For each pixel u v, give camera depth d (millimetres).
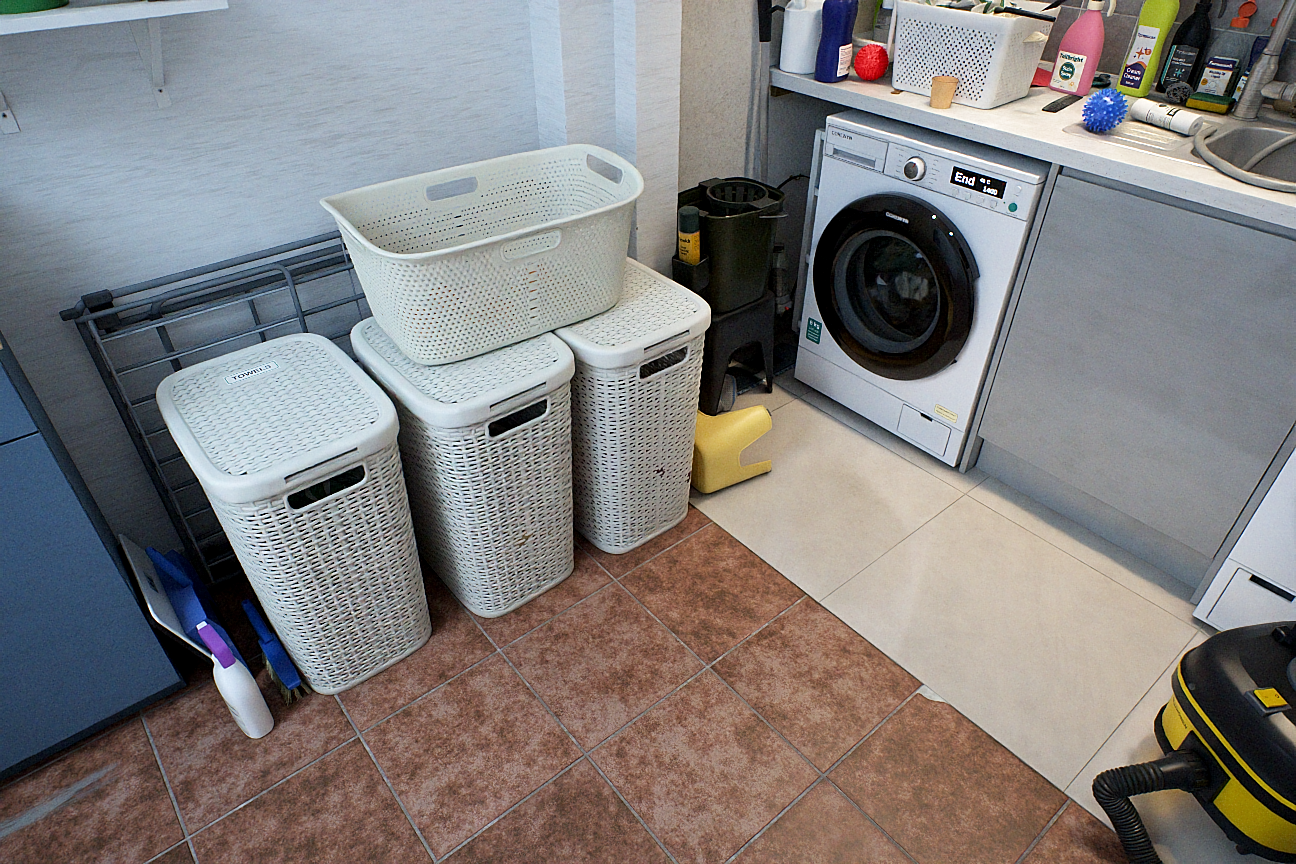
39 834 1466
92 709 1543
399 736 1622
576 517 2059
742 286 2279
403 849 1444
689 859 1430
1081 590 1927
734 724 1643
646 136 1968
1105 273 1757
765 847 1446
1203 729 1391
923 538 2067
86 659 1487
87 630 1462
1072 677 1732
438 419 1479
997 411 2105
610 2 1821
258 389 1526
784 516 2133
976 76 1891
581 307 1693
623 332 1693
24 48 1315
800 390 2602
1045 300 1886
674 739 1616
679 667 1753
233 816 1492
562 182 1855
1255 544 1676
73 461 1663
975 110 1913
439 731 1630
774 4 2171
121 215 1512
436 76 1769
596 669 1749
